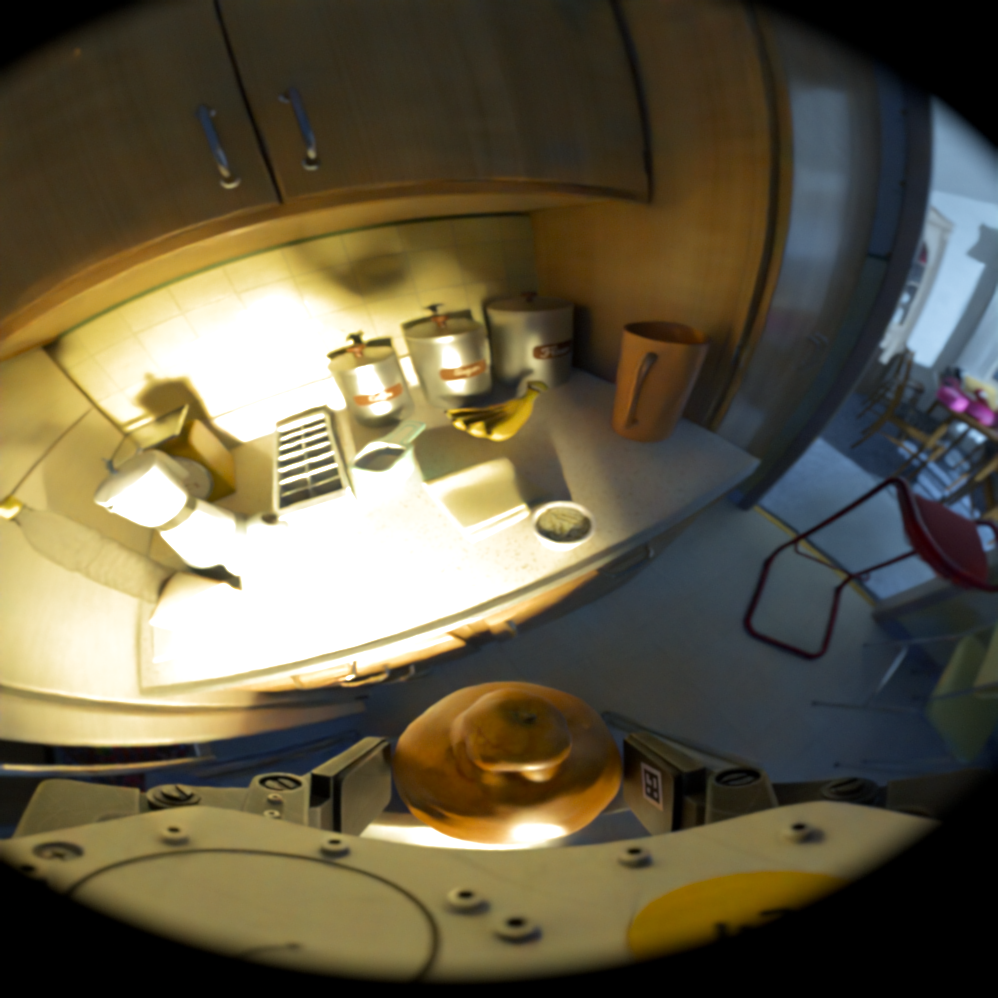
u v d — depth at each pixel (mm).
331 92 105
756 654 707
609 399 609
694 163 199
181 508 333
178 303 428
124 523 431
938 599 340
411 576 368
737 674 674
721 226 252
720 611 887
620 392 458
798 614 760
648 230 349
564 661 888
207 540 359
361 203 231
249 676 270
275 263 451
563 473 467
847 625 631
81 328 361
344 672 448
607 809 152
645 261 400
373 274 539
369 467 514
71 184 82
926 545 266
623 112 159
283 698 496
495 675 887
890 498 957
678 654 806
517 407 556
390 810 386
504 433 504
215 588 333
